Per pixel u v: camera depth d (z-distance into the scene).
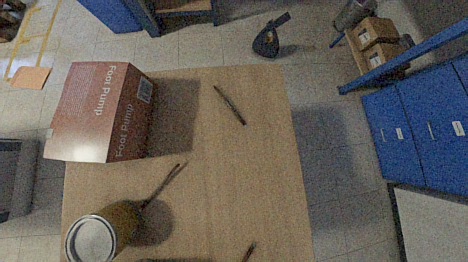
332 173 0.944
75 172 0.247
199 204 0.250
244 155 0.274
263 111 0.296
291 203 0.259
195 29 1.143
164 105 0.287
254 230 0.245
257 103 0.300
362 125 1.041
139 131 0.243
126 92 0.207
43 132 0.885
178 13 0.998
